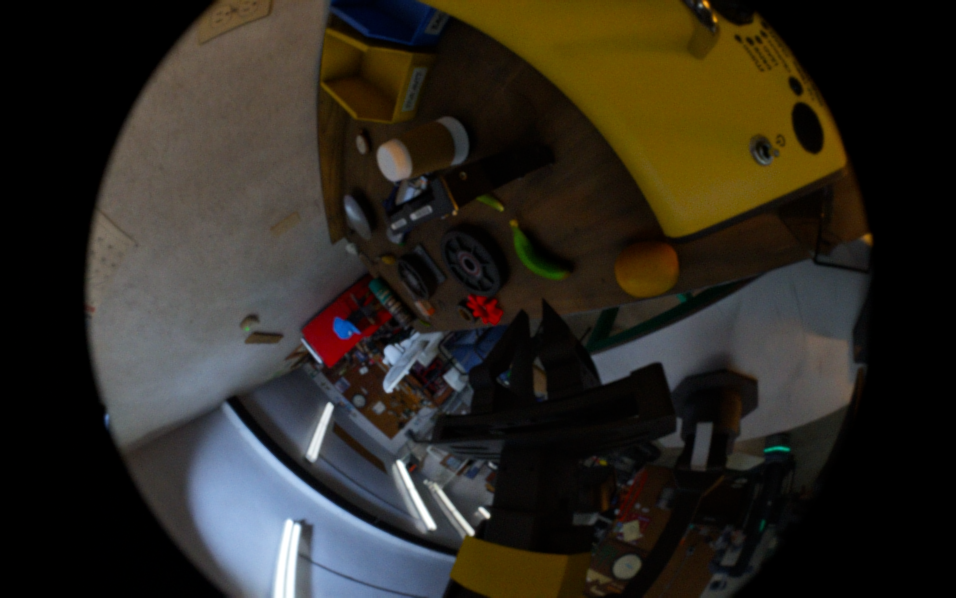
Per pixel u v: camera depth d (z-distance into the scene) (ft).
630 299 0.769
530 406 0.352
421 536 5.860
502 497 0.259
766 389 0.463
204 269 0.958
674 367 0.954
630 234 0.626
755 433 0.544
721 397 0.669
